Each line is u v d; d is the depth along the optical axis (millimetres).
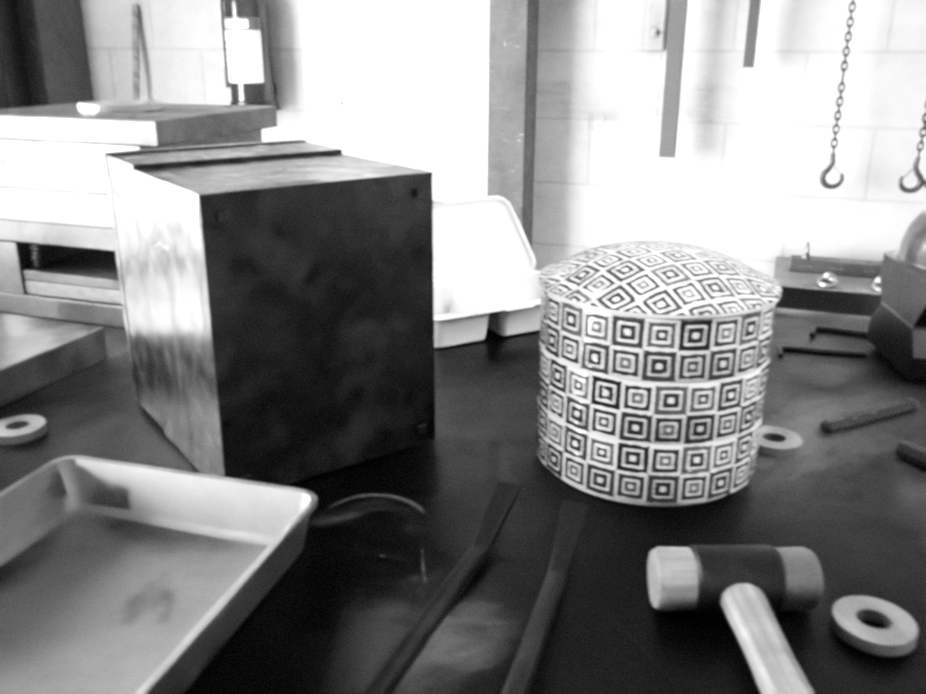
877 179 2453
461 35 2731
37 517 604
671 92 2457
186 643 435
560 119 2706
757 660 450
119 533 605
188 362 658
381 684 444
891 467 702
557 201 2790
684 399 605
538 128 2738
